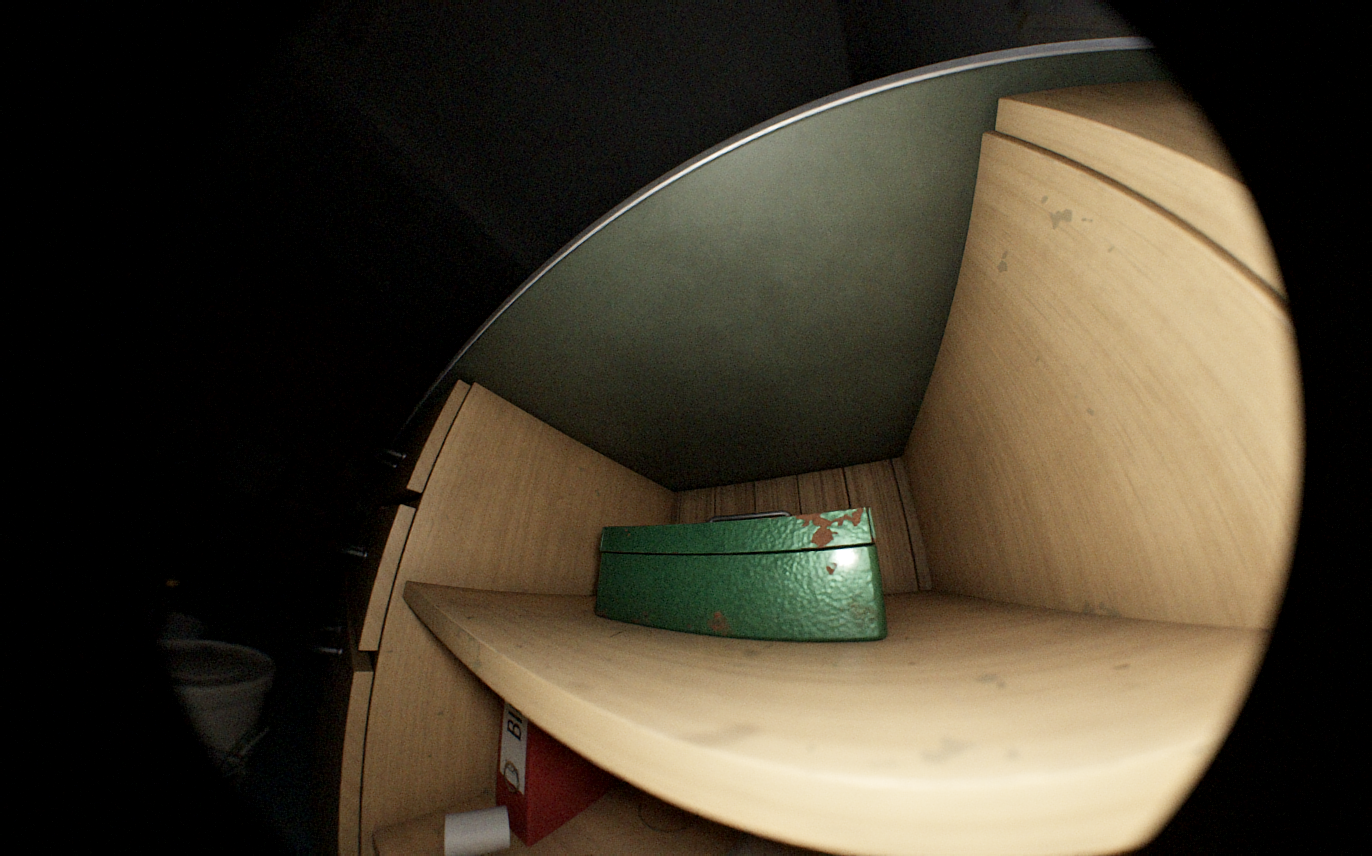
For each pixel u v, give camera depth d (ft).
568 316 0.750
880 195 0.435
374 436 7.589
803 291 0.672
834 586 0.527
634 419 1.283
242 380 3.630
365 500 6.193
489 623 0.446
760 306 0.725
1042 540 0.411
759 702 0.249
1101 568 0.254
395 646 0.546
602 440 1.488
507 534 1.023
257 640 1.462
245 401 3.724
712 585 0.640
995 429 0.565
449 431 0.886
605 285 0.665
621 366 0.956
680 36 2.576
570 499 1.374
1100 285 0.204
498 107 3.155
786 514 0.976
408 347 8.692
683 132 4.033
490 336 0.794
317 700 1.312
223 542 2.621
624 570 0.763
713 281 0.660
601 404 1.173
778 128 0.357
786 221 0.513
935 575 1.149
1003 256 0.377
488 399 1.052
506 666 0.291
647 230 0.539
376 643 0.506
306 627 2.451
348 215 3.947
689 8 2.203
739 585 0.614
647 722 0.201
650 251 0.586
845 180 0.421
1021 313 0.382
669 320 0.776
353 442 6.726
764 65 2.950
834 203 0.466
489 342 0.817
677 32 2.520
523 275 6.099
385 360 8.137
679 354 0.904
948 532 0.964
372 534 0.921
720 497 2.087
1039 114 0.174
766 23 2.364
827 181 0.429
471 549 0.872
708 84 3.272
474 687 0.709
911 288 0.619
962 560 0.837
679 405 1.175
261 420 4.154
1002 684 0.180
